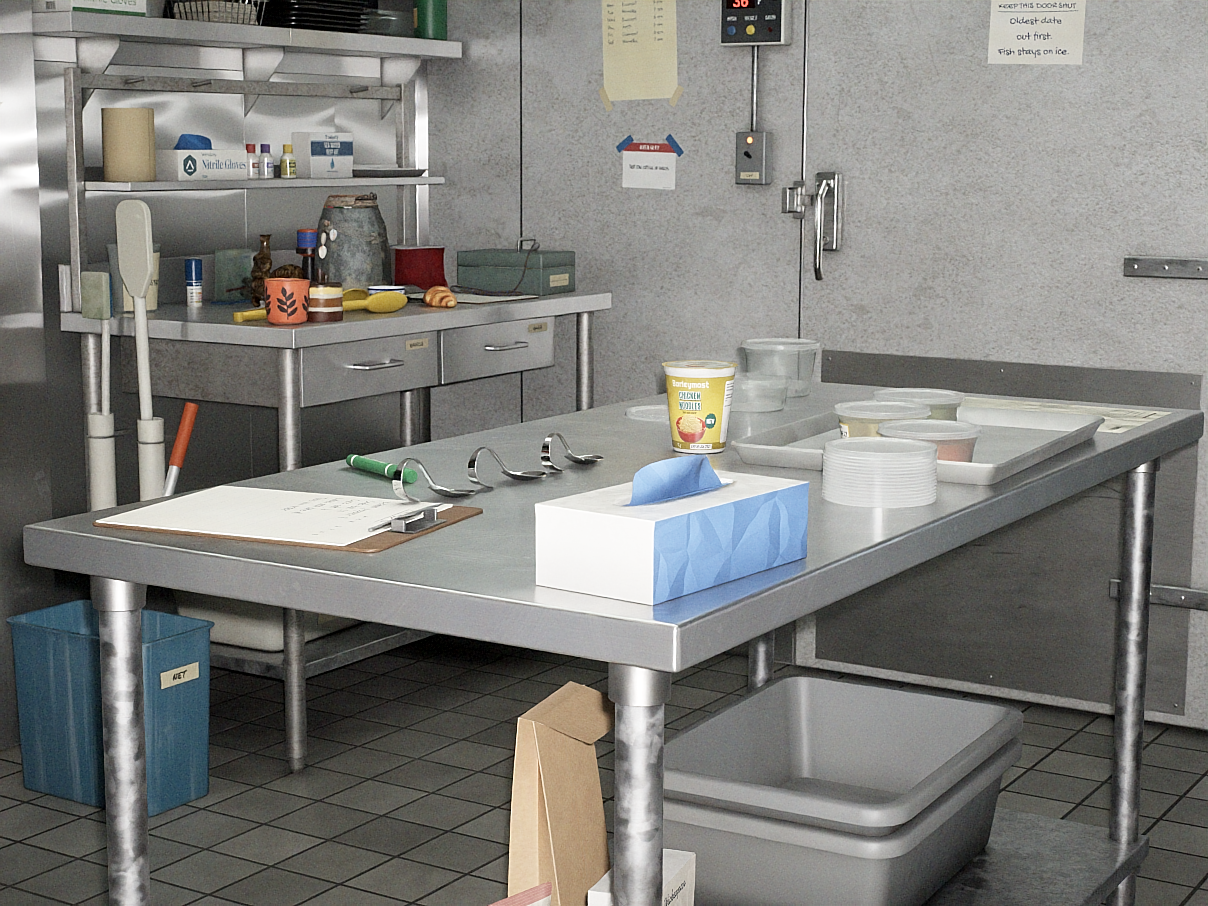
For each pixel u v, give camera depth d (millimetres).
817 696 2951
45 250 4086
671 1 4684
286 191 4705
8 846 3496
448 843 3521
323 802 3737
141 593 1914
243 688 4517
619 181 4827
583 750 2512
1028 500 2169
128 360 4119
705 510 1621
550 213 4947
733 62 4618
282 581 1725
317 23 4577
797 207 4542
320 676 4622
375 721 4263
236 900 3251
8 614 4034
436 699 4435
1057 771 3942
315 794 3783
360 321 3888
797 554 1749
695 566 1617
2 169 3922
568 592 1621
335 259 4193
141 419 3871
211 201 4491
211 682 4566
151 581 1812
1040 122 4195
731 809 2494
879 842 2380
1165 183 4071
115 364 4281
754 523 1684
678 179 4738
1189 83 4018
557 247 4950
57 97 4077
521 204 4990
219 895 3272
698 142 4695
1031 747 4099
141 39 4181
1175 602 4162
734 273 4689
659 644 1522
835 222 4450
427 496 2062
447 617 1631
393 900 3254
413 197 5127
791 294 4616
